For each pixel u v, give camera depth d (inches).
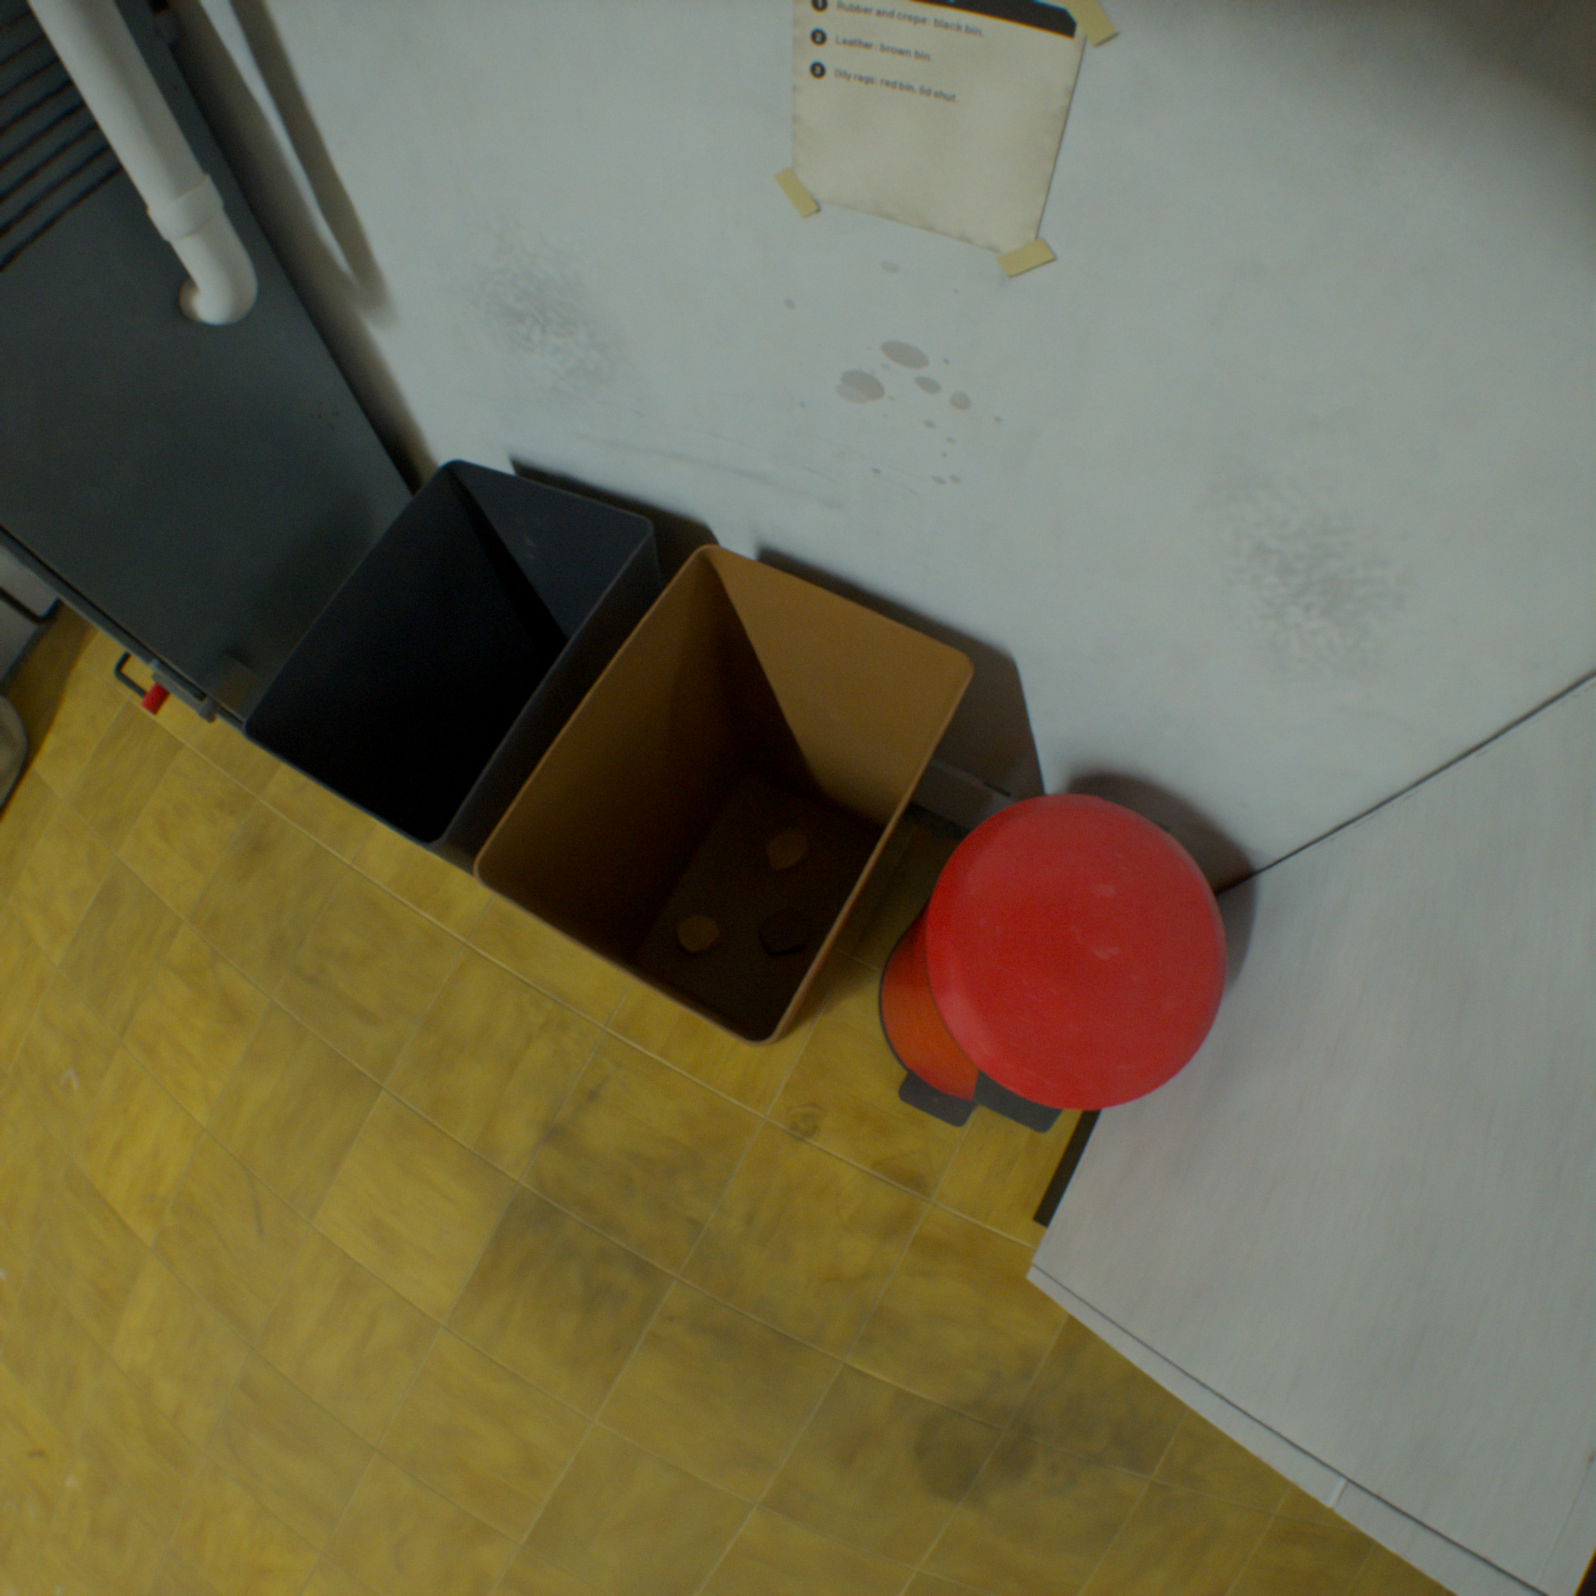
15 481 16.48
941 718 28.12
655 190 15.60
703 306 18.80
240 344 21.99
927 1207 35.86
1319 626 18.06
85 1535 26.39
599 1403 32.49
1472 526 12.77
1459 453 11.65
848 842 41.72
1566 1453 6.01
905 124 11.74
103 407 18.25
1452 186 7.51
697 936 39.59
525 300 21.11
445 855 23.54
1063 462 18.26
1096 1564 28.90
